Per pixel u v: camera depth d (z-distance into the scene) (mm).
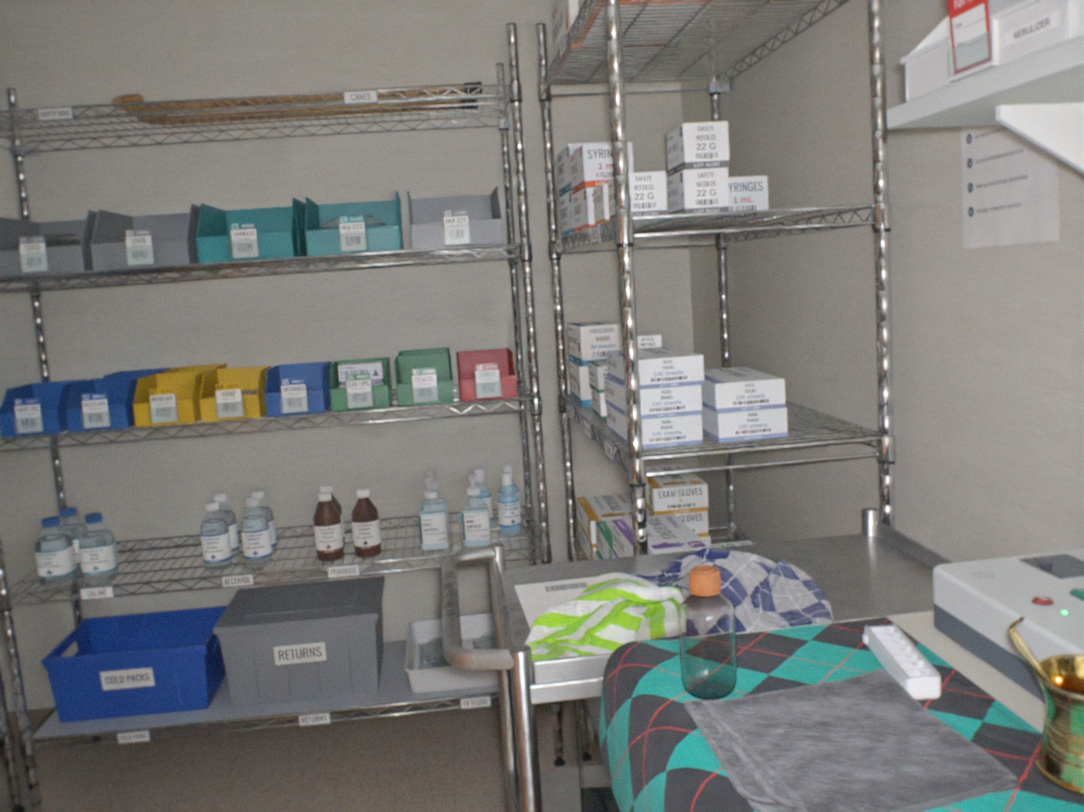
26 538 2724
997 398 1303
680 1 1646
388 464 2817
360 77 2675
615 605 1142
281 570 2346
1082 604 817
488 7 2691
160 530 2765
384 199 2723
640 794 775
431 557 2385
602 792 1421
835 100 1744
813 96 1841
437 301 2775
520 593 1328
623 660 927
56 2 2559
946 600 920
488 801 2338
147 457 2735
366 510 2393
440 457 2832
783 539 2213
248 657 2435
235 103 2203
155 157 2638
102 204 2637
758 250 2231
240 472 2771
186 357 2714
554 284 2348
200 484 2762
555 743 2484
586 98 2753
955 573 921
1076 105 826
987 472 1342
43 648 2767
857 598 1222
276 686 2457
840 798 647
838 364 1828
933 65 856
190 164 2651
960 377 1394
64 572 2313
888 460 1559
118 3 2578
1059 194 1136
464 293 2781
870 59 1489
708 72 2504
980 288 1323
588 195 1890
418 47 2683
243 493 2779
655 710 811
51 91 2586
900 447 1600
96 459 2719
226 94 2639
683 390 1588
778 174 2063
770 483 2274
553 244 2286
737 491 2544
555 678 1030
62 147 2607
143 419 2281
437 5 2674
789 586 1206
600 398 1924
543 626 1138
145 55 2602
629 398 1503
